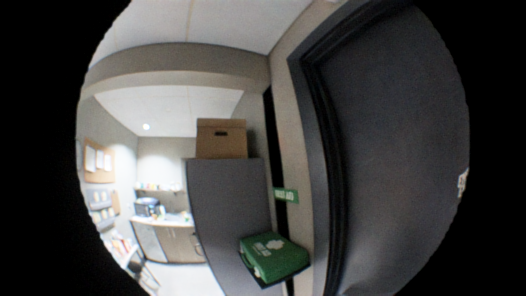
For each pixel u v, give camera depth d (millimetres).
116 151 777
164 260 756
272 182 651
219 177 587
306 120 423
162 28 282
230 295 307
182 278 590
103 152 454
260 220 622
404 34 114
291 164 519
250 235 564
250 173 676
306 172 441
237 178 633
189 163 526
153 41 322
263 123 753
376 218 238
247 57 650
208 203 519
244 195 624
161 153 1783
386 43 189
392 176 225
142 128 1307
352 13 192
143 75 328
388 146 246
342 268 262
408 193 168
